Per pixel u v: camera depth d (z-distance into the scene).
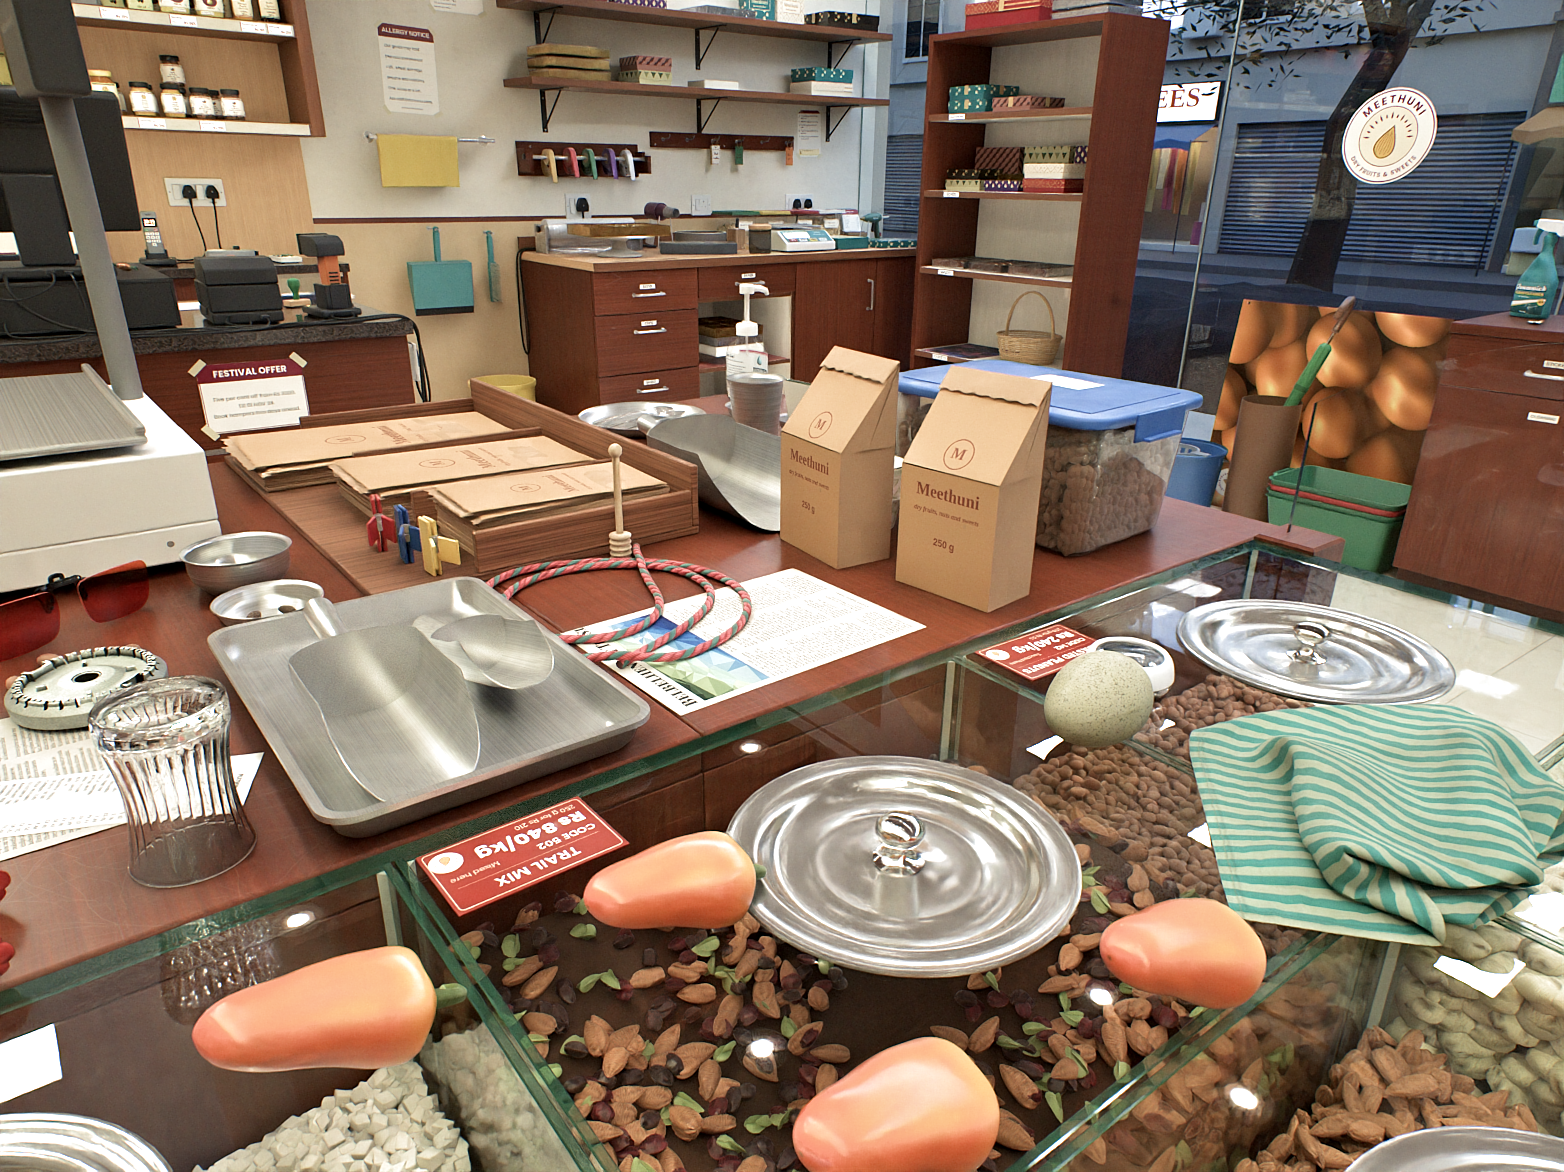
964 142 4.670
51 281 2.143
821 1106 0.340
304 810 0.589
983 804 0.604
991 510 0.831
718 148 4.907
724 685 0.735
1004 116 4.195
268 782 0.616
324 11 3.833
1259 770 0.636
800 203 5.306
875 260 4.894
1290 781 0.619
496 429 1.309
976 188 4.515
